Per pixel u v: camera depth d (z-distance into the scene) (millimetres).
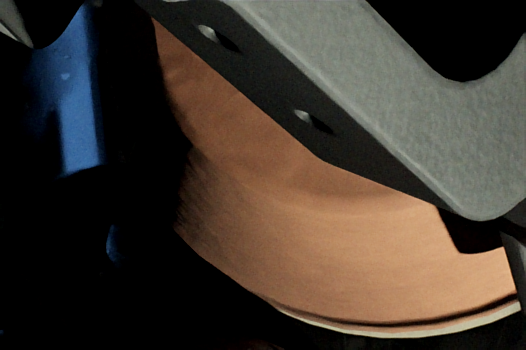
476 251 148
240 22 69
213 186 141
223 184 138
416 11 88
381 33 75
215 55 80
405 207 132
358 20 73
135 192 195
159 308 193
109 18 157
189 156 140
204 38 77
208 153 134
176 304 193
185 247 193
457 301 162
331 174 131
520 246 113
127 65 148
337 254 144
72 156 196
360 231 137
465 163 82
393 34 75
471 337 187
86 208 195
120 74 155
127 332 163
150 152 154
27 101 198
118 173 195
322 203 132
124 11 145
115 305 194
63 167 196
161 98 136
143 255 194
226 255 162
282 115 85
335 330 189
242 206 141
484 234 144
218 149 133
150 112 144
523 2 84
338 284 155
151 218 194
